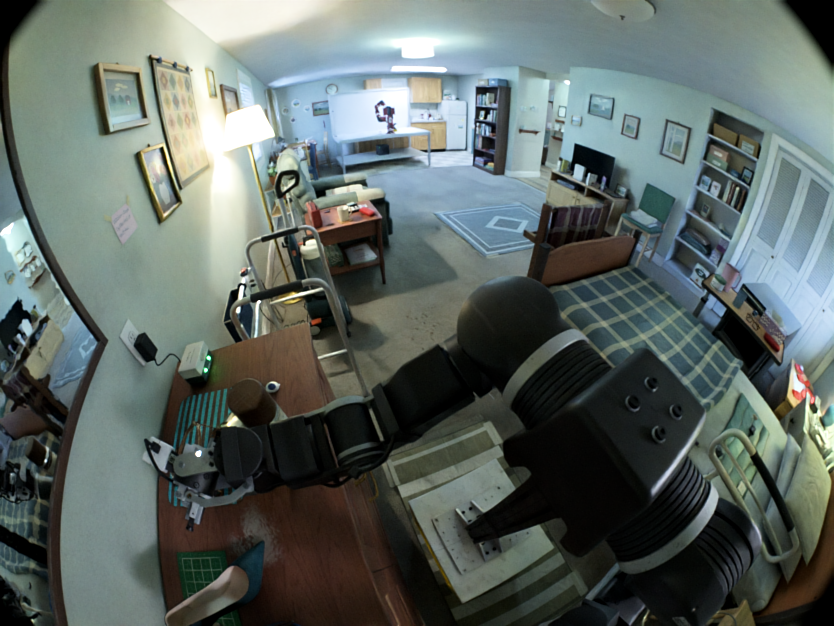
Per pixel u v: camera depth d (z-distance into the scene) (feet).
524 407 0.737
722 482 1.639
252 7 2.468
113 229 1.446
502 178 15.693
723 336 4.246
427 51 7.633
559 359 0.697
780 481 1.023
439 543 2.157
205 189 3.750
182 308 2.653
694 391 2.608
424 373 0.929
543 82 11.876
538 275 4.182
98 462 0.875
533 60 8.896
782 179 2.352
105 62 0.678
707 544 0.267
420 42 7.538
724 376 2.624
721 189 5.375
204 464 0.780
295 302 7.277
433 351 0.951
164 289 2.302
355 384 5.405
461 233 9.831
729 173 4.752
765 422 1.888
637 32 2.514
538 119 13.619
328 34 5.508
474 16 4.414
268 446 0.878
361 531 1.671
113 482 0.934
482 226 10.274
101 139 1.062
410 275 7.995
